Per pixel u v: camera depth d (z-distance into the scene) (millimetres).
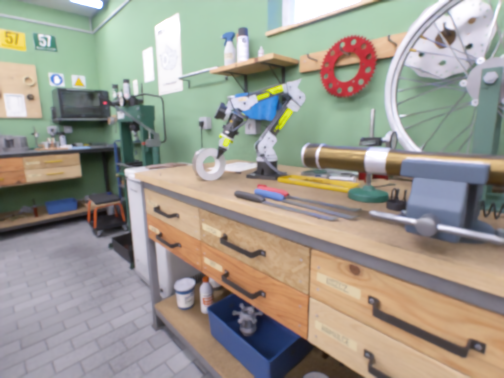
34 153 2838
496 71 653
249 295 811
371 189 822
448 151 995
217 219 943
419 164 486
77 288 1922
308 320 714
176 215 1150
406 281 525
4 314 1651
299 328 734
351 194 828
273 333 1268
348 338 626
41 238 2813
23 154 2776
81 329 1526
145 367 1280
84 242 2705
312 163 688
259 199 797
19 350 1382
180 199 1115
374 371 549
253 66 1446
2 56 3043
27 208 3189
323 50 1298
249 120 1649
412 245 509
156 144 2102
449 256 464
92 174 3840
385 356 567
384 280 548
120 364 1296
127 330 1518
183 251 1157
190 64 2107
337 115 1292
